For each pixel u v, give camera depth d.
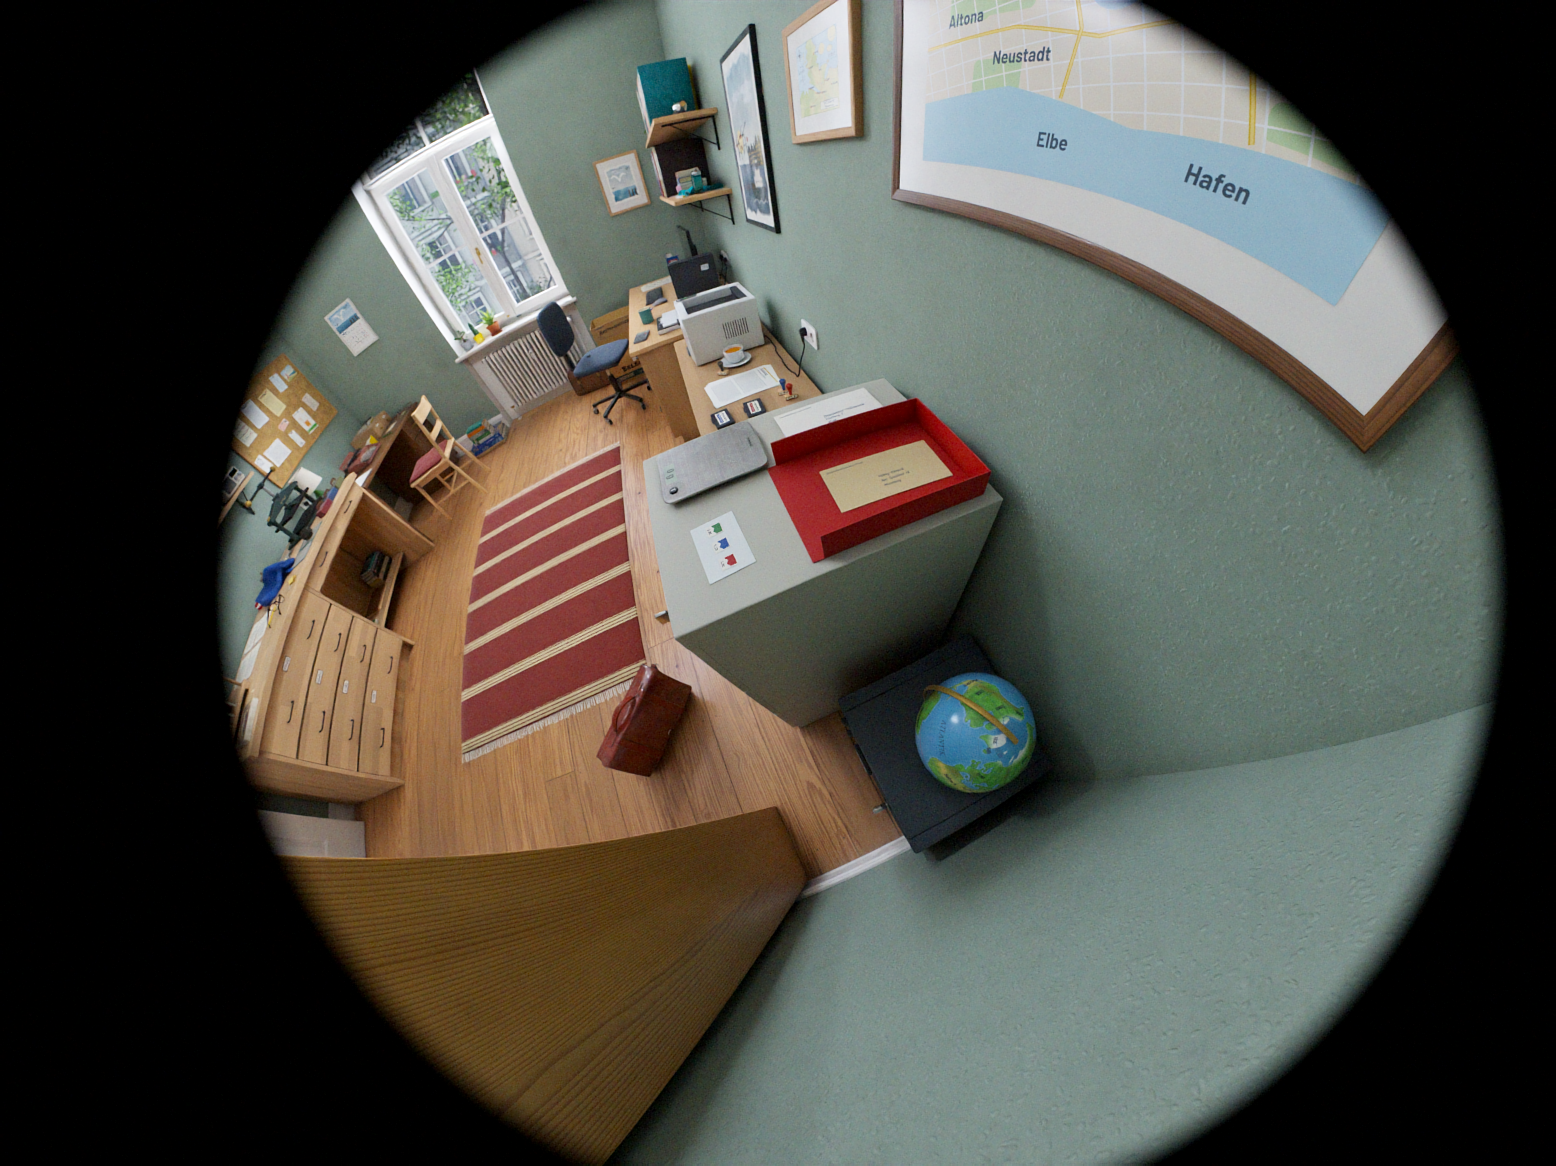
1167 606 0.428
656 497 0.679
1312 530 0.222
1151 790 0.492
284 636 0.714
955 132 0.321
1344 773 0.189
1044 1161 0.072
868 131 0.452
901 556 0.654
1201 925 0.186
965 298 0.523
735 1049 0.284
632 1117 0.140
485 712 1.421
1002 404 0.578
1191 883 0.242
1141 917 0.247
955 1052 0.196
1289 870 0.163
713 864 0.629
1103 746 0.664
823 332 1.138
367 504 1.445
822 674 0.992
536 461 2.401
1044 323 0.419
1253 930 0.144
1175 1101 0.070
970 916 0.452
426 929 0.124
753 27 0.437
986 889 0.518
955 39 0.213
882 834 1.239
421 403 1.595
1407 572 0.144
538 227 1.755
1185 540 0.369
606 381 2.848
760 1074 0.228
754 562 0.596
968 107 0.279
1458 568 0.102
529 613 1.709
